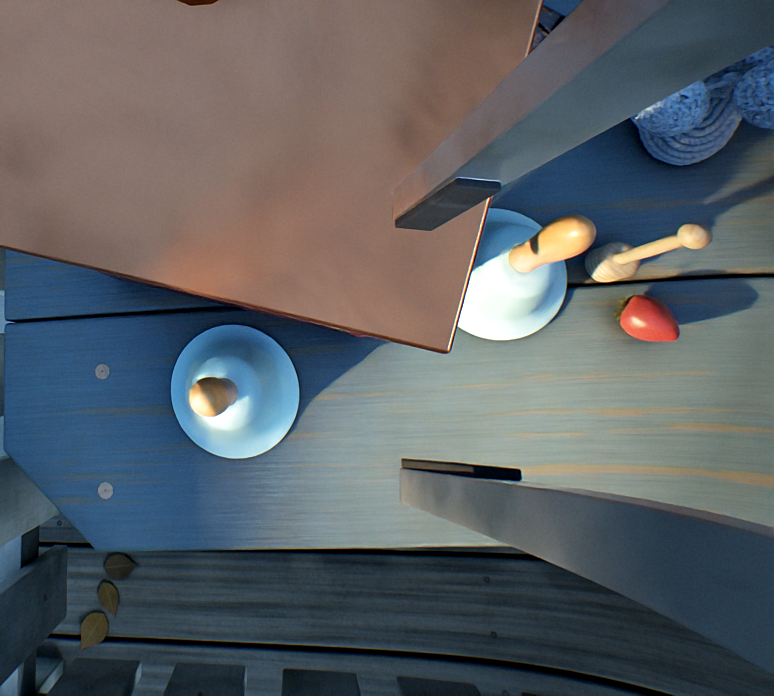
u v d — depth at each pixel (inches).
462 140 5.55
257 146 8.63
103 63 8.89
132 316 19.14
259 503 17.51
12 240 9.86
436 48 7.84
